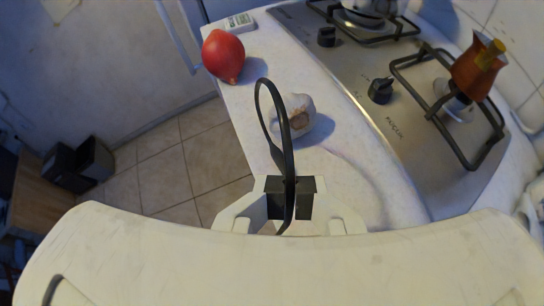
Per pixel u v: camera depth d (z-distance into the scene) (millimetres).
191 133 1365
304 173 219
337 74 270
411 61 276
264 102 273
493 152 177
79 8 473
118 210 57
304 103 205
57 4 356
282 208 88
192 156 1274
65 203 1045
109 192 1200
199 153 1279
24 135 647
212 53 248
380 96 225
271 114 213
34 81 519
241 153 1247
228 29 353
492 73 132
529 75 134
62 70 641
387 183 201
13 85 386
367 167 213
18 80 406
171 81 1190
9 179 451
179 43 492
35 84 537
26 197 593
